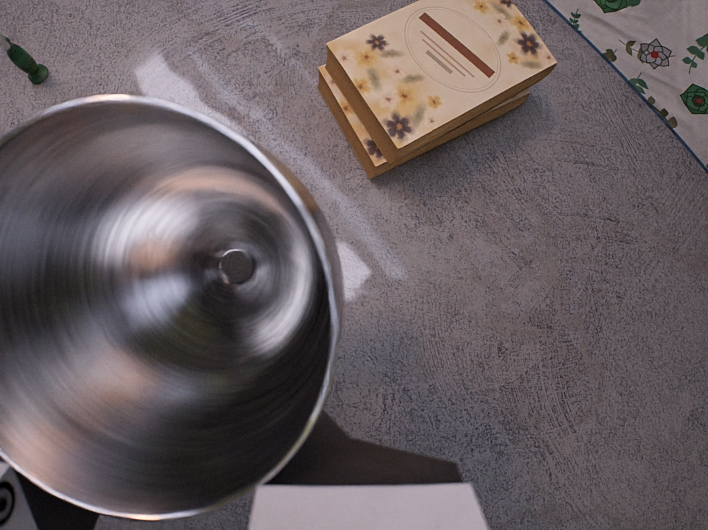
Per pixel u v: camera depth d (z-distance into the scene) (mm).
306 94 404
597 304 407
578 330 402
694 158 442
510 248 405
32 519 70
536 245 408
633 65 421
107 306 118
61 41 387
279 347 129
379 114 323
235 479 73
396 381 379
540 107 428
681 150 441
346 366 377
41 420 78
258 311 143
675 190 434
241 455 85
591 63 442
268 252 144
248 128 394
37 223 87
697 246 428
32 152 68
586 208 419
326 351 98
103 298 117
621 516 384
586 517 381
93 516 92
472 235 403
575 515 380
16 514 65
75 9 392
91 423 89
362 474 75
